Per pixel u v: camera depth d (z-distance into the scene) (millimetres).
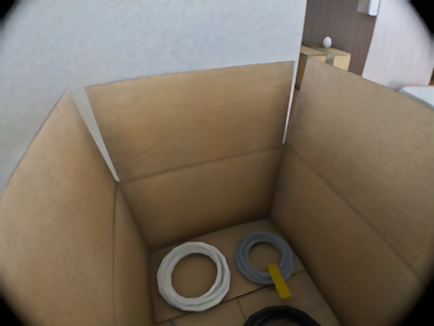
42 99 288
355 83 218
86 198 187
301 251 365
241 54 323
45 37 246
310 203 315
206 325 304
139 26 270
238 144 326
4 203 90
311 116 288
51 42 252
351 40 1024
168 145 290
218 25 292
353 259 251
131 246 284
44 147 141
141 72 304
